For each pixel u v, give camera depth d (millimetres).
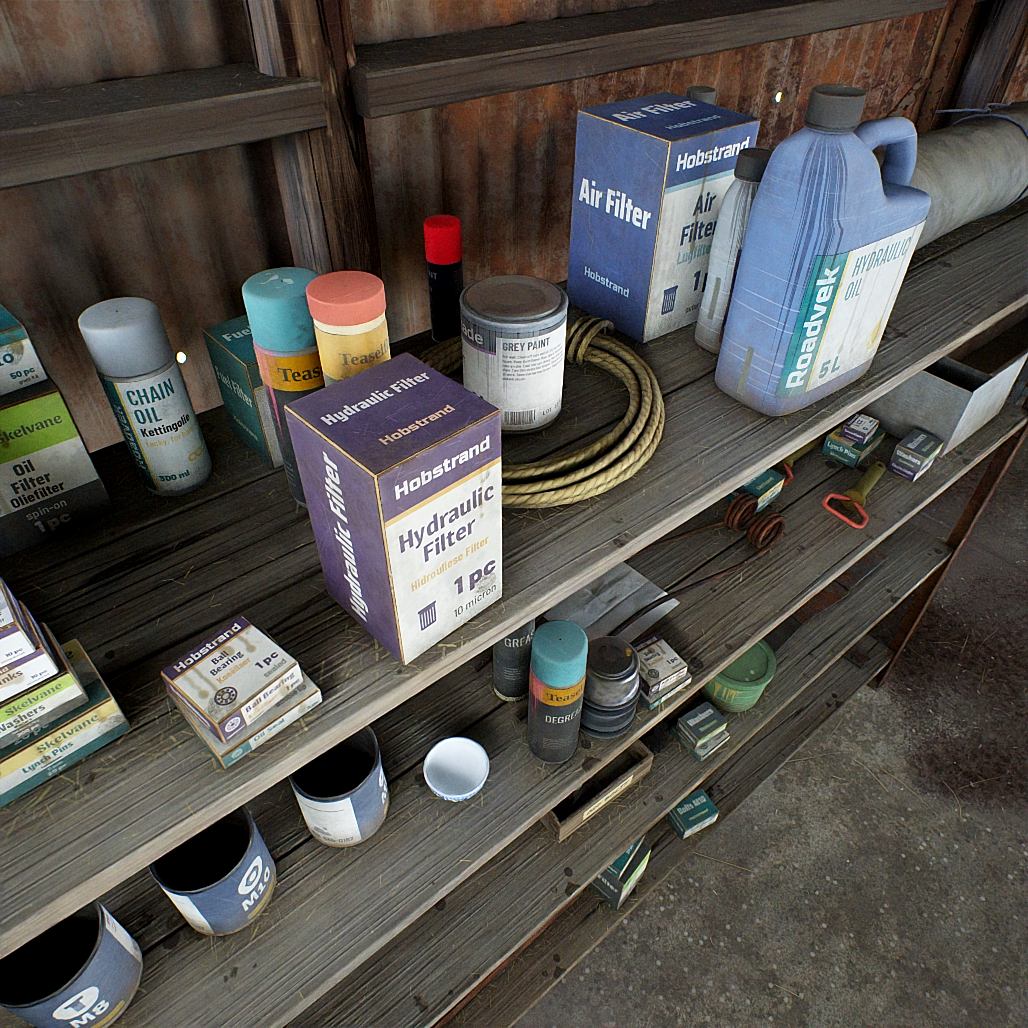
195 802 496
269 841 877
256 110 831
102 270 964
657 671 1014
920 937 1694
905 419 1458
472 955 1151
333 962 784
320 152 928
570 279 1011
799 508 1327
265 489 733
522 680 992
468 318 734
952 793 1951
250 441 768
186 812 491
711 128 826
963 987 1622
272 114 844
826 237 692
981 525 2723
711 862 1812
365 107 919
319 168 937
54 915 452
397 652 571
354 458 463
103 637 596
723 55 1461
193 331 1091
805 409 848
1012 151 1167
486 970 1136
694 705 1488
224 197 1019
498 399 772
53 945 766
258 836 789
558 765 954
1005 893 1768
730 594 1174
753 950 1670
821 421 831
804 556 1239
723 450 789
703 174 849
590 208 925
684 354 936
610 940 1681
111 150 763
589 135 877
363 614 588
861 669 2072
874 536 1277
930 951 1673
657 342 957
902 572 1767
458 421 493
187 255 1025
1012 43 1947
